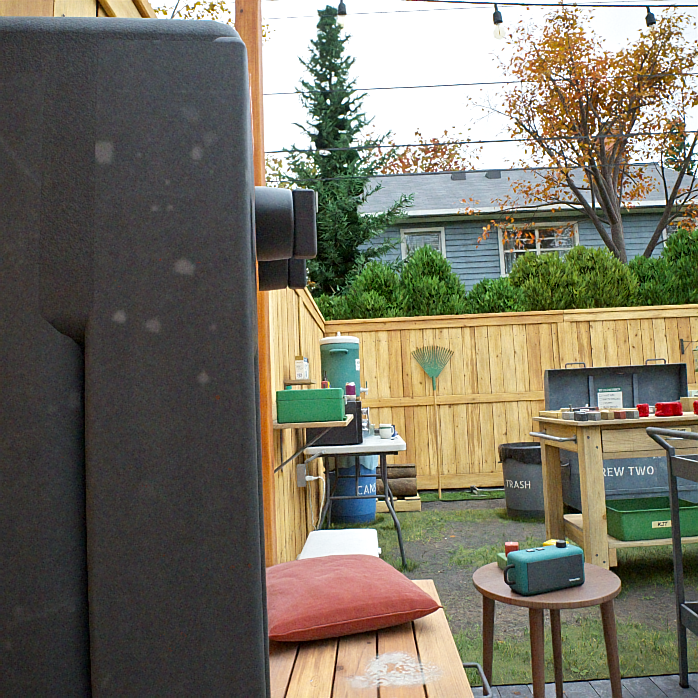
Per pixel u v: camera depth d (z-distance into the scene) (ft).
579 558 5.089
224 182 0.732
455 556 11.520
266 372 6.274
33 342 0.679
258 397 1.164
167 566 0.677
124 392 0.689
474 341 20.056
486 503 17.612
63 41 0.719
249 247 0.738
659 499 10.011
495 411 19.810
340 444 11.392
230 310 0.717
